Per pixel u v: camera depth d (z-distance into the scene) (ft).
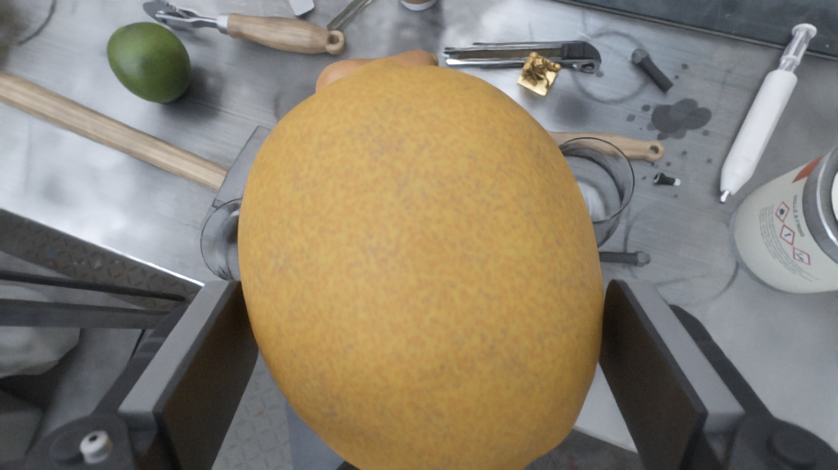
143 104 1.710
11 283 4.395
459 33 1.642
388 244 0.253
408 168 0.262
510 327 0.259
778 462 0.203
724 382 0.265
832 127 1.462
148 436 0.240
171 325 0.315
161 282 4.708
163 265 1.589
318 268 0.265
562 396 0.284
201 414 0.278
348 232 0.258
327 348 0.267
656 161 1.496
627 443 1.355
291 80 1.670
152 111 1.700
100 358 4.180
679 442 0.248
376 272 0.253
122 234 1.624
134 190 1.651
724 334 1.383
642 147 1.471
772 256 1.259
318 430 0.303
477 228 0.260
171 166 1.580
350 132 0.275
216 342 0.299
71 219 1.653
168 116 1.691
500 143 0.279
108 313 3.538
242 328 0.341
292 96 1.658
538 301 0.264
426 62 1.532
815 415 1.322
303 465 4.221
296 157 0.284
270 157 0.304
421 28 1.660
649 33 1.576
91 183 1.672
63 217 1.658
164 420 0.240
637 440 0.297
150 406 0.240
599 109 1.544
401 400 0.261
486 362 0.257
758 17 1.519
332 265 0.261
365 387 0.264
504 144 0.280
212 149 1.651
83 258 4.836
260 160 0.316
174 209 1.623
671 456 0.256
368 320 0.254
